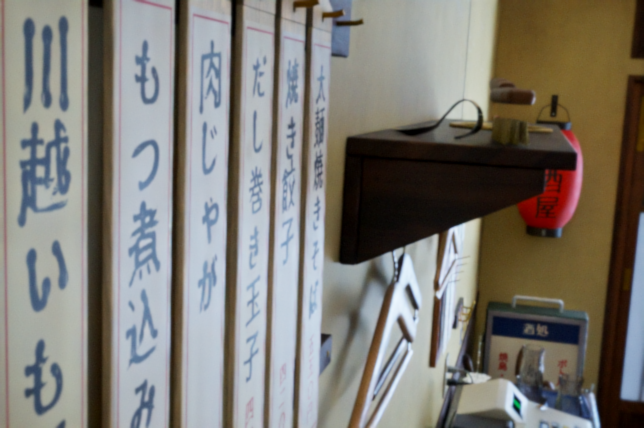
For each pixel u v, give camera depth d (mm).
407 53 1334
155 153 414
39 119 317
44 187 323
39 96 316
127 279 394
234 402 557
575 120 3970
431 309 2042
